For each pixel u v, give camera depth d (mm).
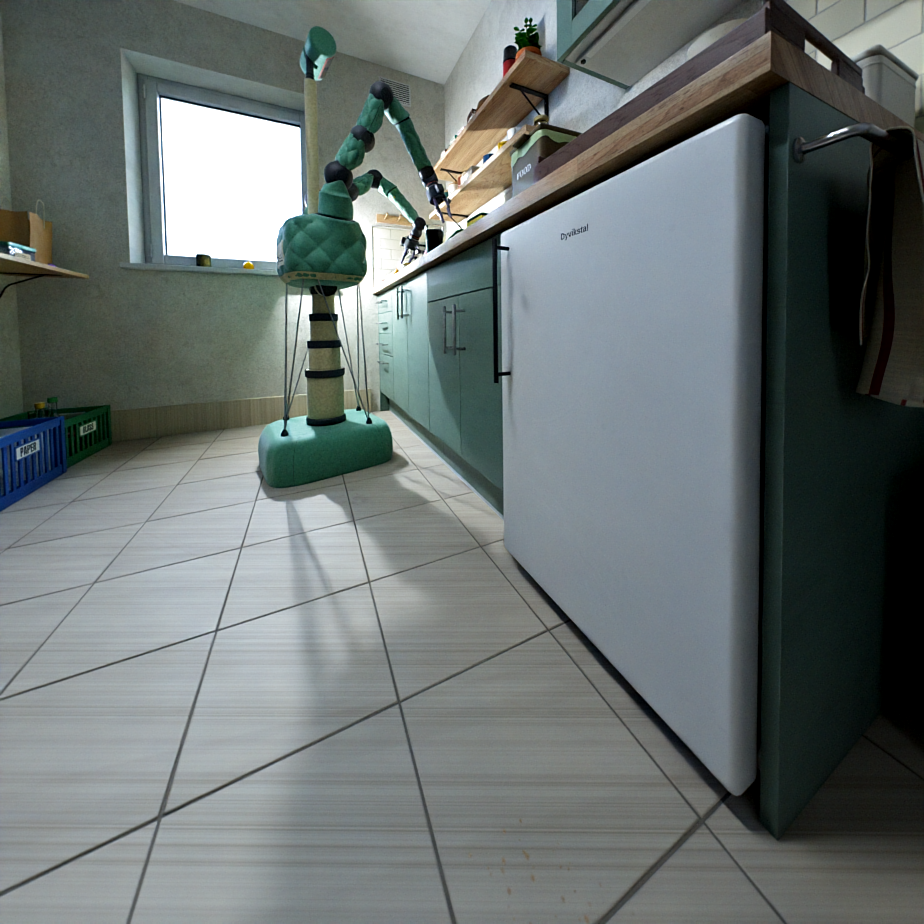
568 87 1503
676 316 464
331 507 1203
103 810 446
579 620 650
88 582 856
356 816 437
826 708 460
